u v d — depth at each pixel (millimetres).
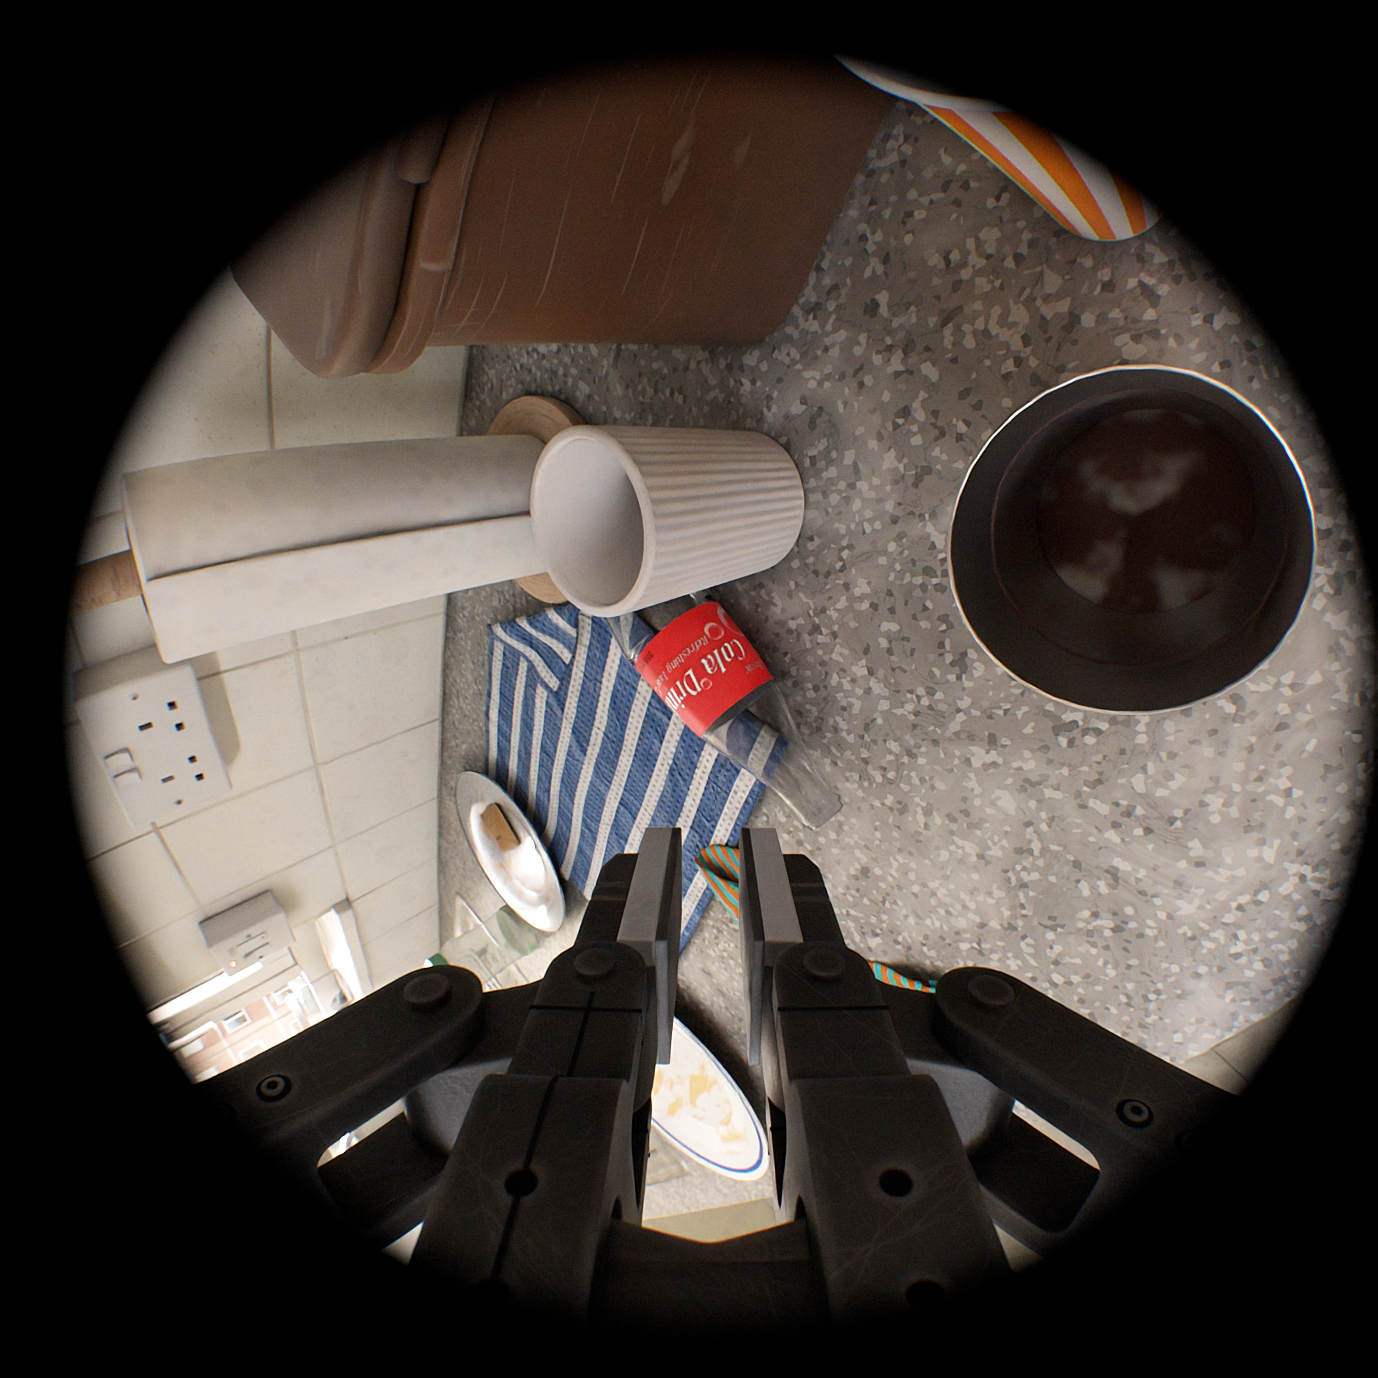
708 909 433
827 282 228
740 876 108
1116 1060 51
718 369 275
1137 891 229
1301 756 176
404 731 604
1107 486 190
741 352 264
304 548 242
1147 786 215
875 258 212
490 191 117
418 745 636
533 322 160
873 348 226
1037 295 183
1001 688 241
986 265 190
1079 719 225
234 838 509
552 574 239
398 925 865
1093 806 231
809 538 275
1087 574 203
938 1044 61
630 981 65
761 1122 500
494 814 595
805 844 345
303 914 665
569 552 248
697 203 162
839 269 223
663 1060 79
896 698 275
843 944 80
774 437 269
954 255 195
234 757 457
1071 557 205
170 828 442
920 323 212
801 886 95
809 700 308
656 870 92
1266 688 178
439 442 305
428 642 550
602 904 89
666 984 76
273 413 321
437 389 394
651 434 211
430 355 373
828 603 281
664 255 169
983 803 264
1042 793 244
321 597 259
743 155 159
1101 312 173
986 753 255
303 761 521
